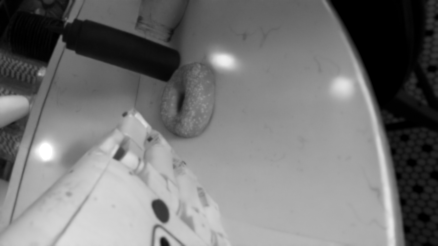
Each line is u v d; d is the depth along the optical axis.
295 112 0.079
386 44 0.065
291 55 0.088
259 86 0.114
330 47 0.060
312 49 0.072
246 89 0.127
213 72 0.177
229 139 0.131
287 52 0.092
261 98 0.109
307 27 0.076
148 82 0.382
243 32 0.141
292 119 0.080
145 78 0.409
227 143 0.132
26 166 0.336
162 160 0.072
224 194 0.115
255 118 0.111
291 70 0.087
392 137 0.205
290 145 0.077
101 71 0.442
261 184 0.087
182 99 0.208
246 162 0.106
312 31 0.072
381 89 0.084
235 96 0.138
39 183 0.331
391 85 0.070
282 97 0.091
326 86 0.061
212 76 0.167
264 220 0.073
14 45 0.542
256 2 0.127
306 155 0.064
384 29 0.063
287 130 0.082
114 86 0.436
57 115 0.386
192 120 0.162
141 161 0.052
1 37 2.249
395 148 0.189
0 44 2.211
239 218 0.092
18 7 2.440
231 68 0.151
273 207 0.072
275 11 0.105
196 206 0.058
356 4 0.110
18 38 0.526
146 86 0.387
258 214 0.080
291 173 0.070
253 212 0.084
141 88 0.418
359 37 0.118
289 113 0.083
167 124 0.208
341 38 0.053
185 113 0.169
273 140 0.090
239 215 0.093
